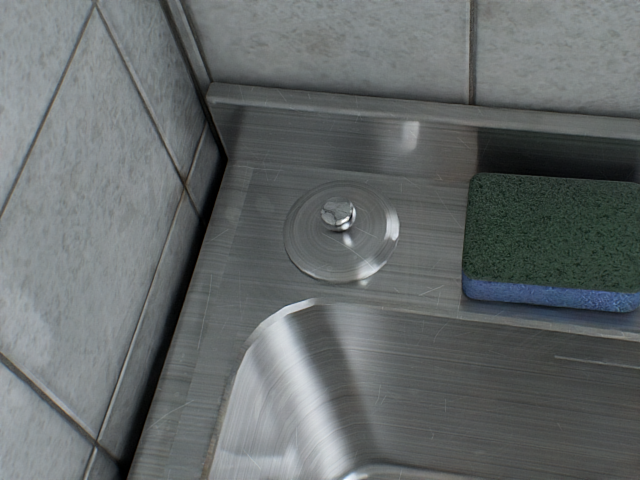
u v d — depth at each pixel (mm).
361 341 557
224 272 534
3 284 368
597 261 487
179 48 523
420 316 518
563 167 525
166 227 523
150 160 492
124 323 482
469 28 469
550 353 528
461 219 542
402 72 505
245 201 559
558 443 637
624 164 514
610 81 485
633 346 505
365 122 519
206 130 571
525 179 516
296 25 487
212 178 590
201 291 526
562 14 450
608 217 500
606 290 483
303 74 521
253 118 533
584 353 521
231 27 497
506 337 521
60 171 401
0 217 363
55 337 413
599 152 508
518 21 458
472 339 530
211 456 480
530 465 680
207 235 547
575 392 565
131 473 476
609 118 500
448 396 603
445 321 518
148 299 510
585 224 499
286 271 531
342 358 579
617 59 470
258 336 515
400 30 477
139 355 506
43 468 418
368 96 520
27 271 384
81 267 429
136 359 503
